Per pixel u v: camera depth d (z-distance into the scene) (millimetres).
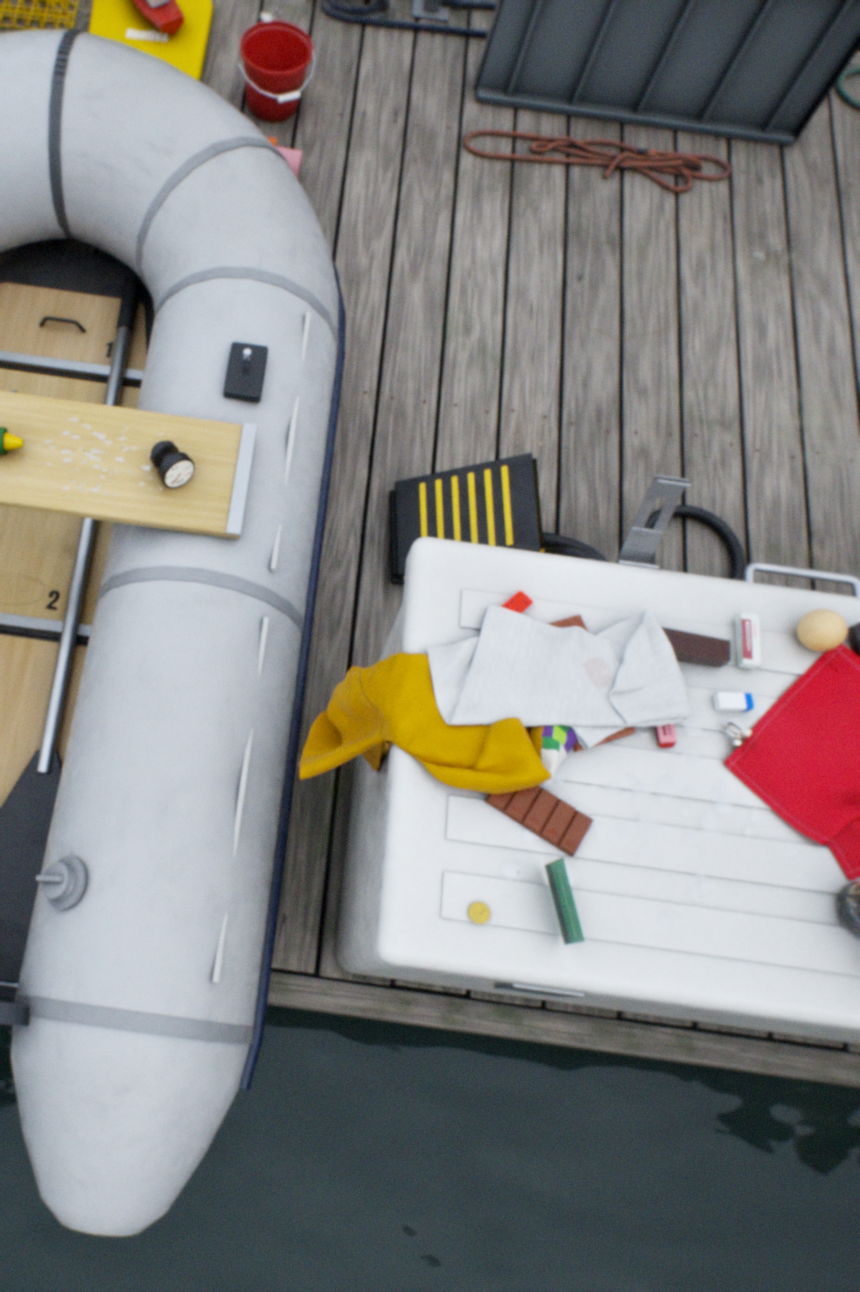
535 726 1016
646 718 1016
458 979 1153
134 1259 1735
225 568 1333
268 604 1354
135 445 1364
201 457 1363
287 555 1402
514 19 1952
